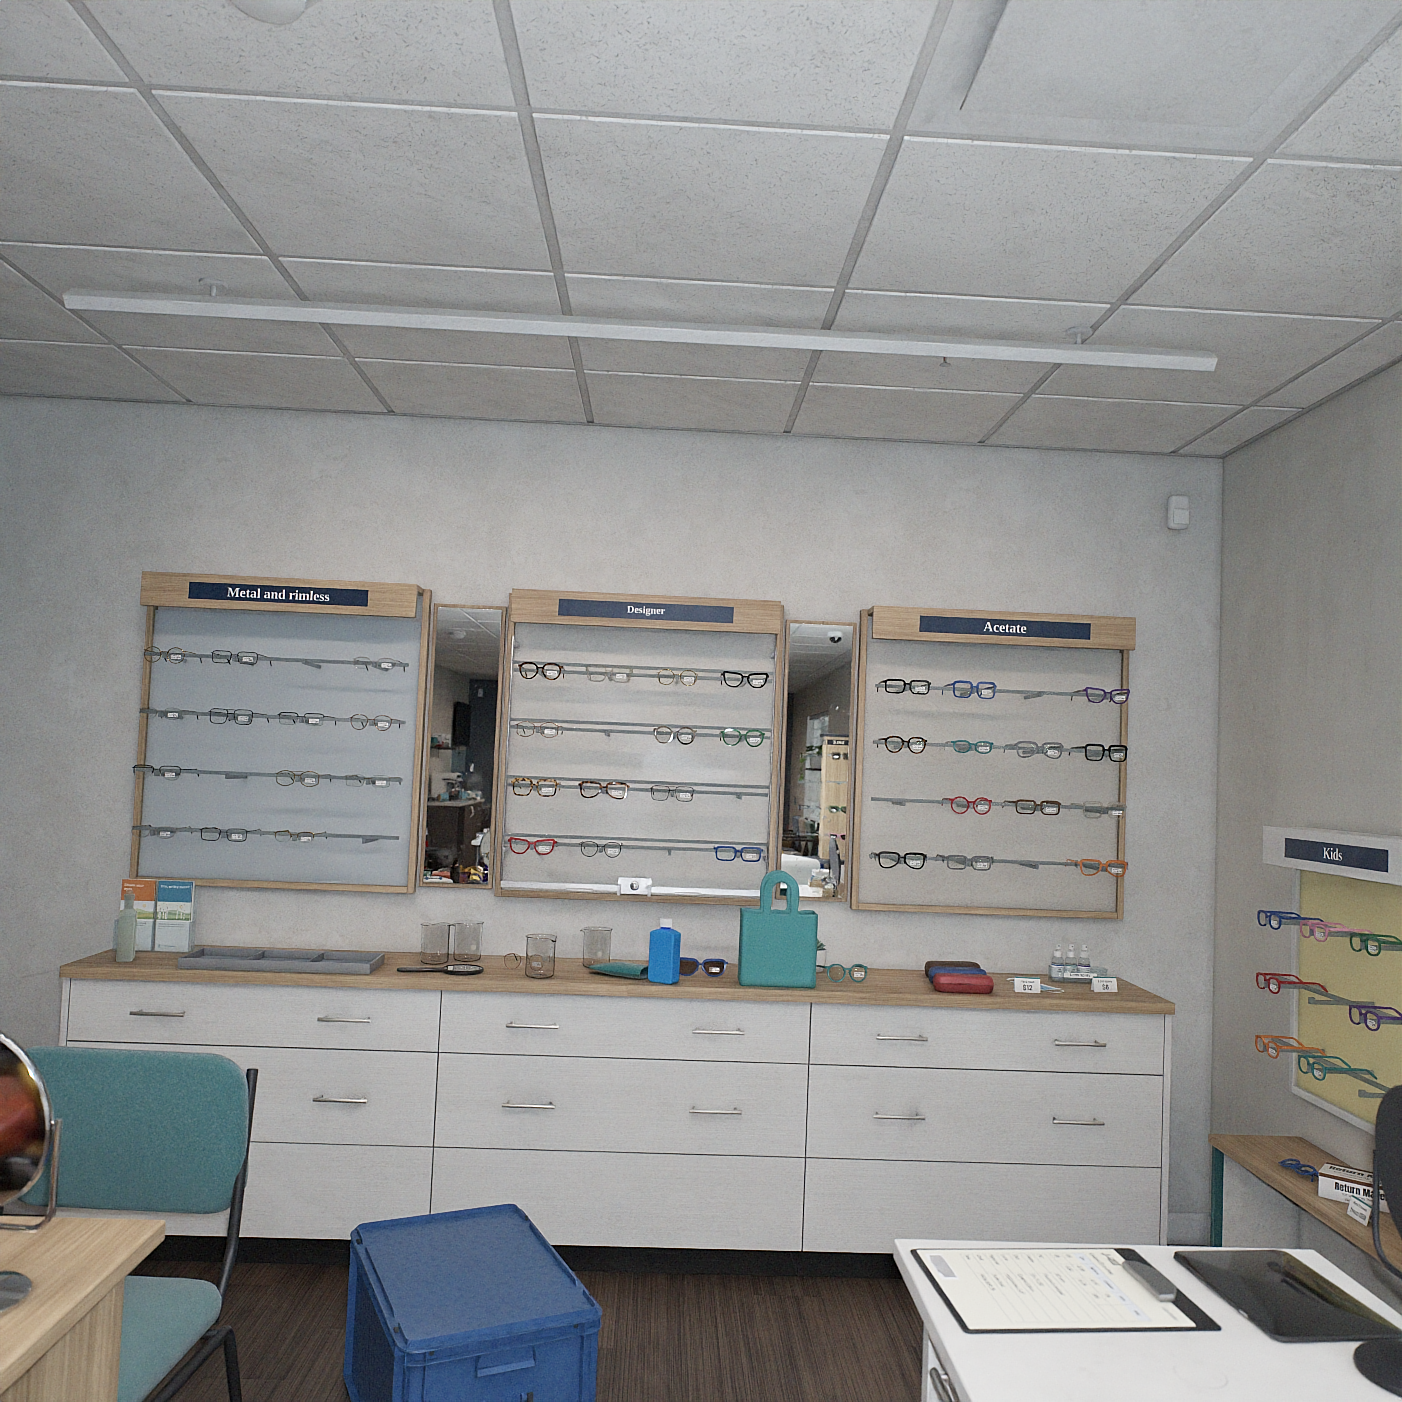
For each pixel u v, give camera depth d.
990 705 3.541
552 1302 2.281
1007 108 1.785
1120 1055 3.149
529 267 2.438
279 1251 3.115
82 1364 1.498
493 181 2.080
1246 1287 1.471
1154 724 3.583
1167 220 2.122
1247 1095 3.318
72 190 2.179
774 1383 2.611
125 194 2.187
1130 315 2.559
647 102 1.812
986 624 3.447
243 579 3.367
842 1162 3.107
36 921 3.422
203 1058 2.076
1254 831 3.342
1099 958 3.541
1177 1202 3.515
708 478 3.565
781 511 3.569
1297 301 2.450
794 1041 3.116
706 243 2.293
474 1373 2.135
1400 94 1.711
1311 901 2.993
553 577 3.532
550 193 2.117
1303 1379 1.263
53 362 3.180
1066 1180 3.128
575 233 2.273
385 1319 2.191
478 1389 2.138
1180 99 1.743
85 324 2.890
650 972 3.144
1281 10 1.535
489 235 2.296
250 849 3.433
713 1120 3.098
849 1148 3.108
